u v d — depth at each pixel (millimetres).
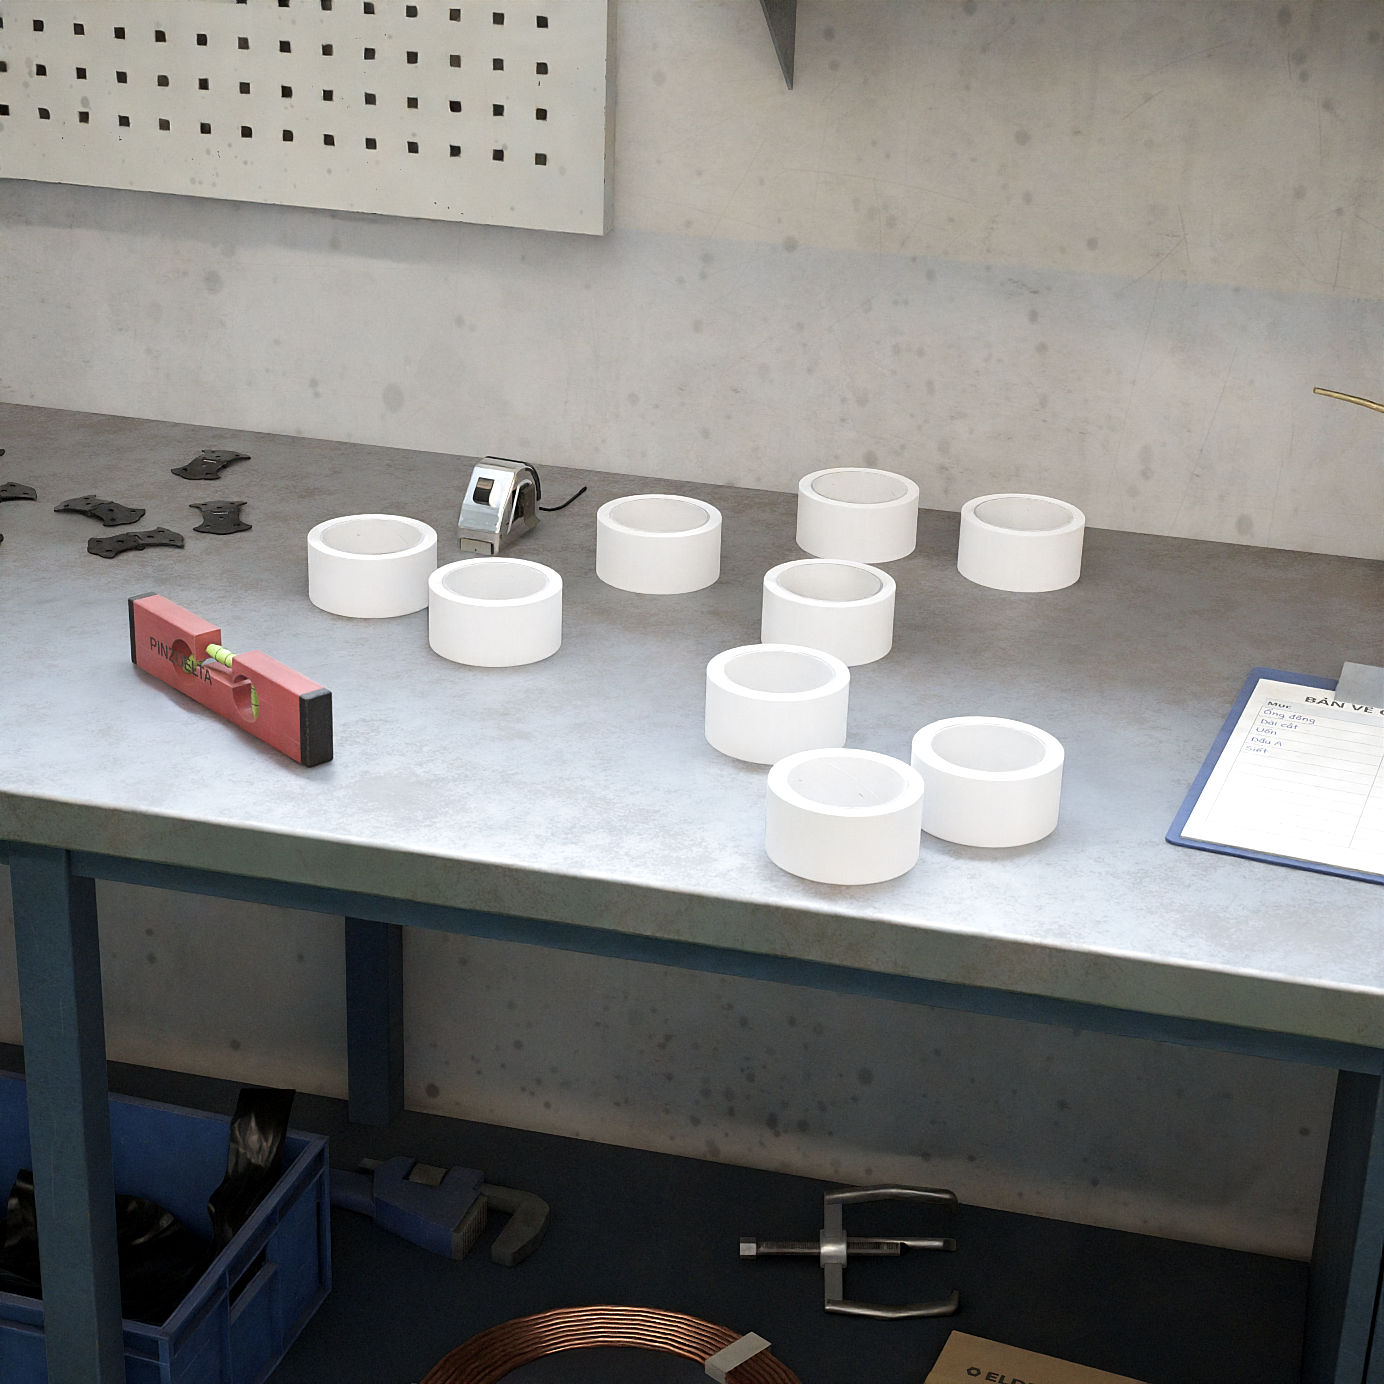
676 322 2375
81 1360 2062
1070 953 1671
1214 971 1652
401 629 2092
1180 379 2286
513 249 2386
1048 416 2326
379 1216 2533
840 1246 2458
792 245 2323
